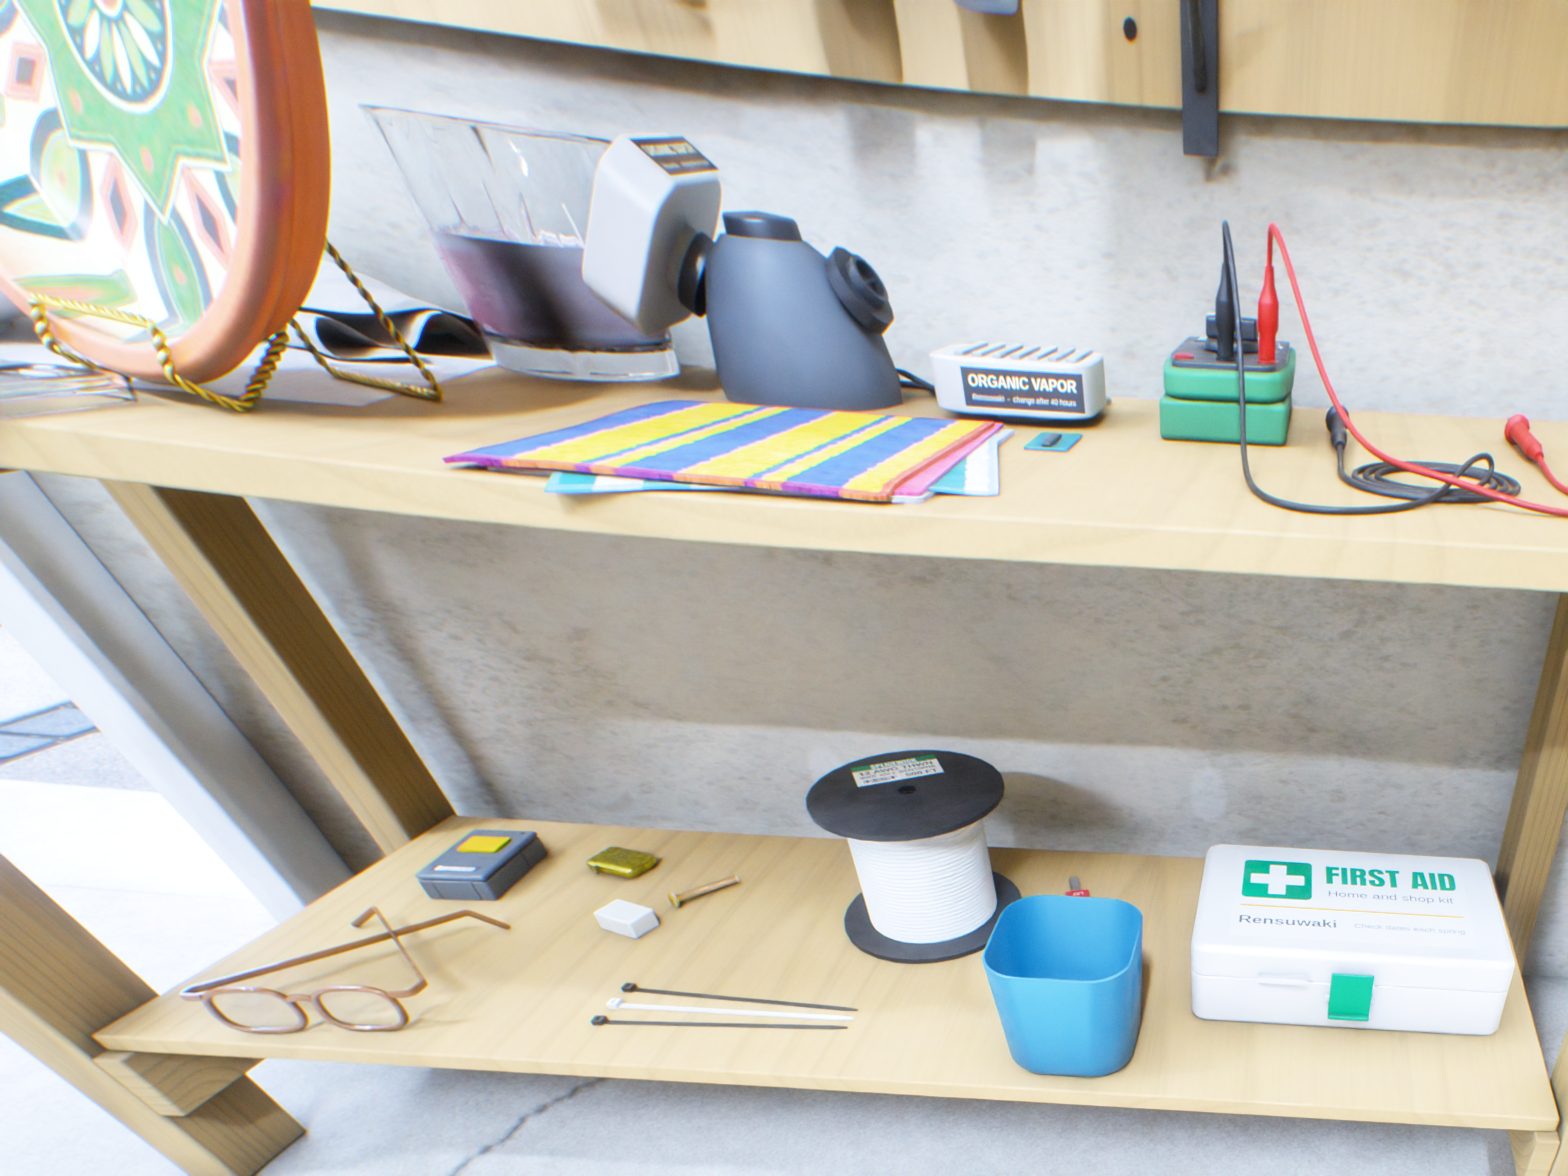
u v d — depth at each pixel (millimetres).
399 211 699
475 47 643
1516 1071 745
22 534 827
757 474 435
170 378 456
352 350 620
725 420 529
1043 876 933
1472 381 726
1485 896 795
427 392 539
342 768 888
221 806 936
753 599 859
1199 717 918
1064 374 580
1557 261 679
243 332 442
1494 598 832
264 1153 825
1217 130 627
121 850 1172
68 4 453
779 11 609
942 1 601
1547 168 649
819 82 640
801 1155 860
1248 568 437
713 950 821
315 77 418
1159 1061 736
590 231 545
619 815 1018
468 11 621
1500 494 470
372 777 898
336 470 430
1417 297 694
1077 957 759
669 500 428
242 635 810
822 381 595
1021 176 662
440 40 643
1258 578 829
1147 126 643
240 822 951
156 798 1273
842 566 836
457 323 668
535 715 945
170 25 435
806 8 607
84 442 431
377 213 701
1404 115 622
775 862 933
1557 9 593
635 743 960
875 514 428
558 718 946
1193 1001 766
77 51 459
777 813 1008
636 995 771
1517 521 462
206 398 467
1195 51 592
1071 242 683
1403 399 736
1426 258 680
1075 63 614
